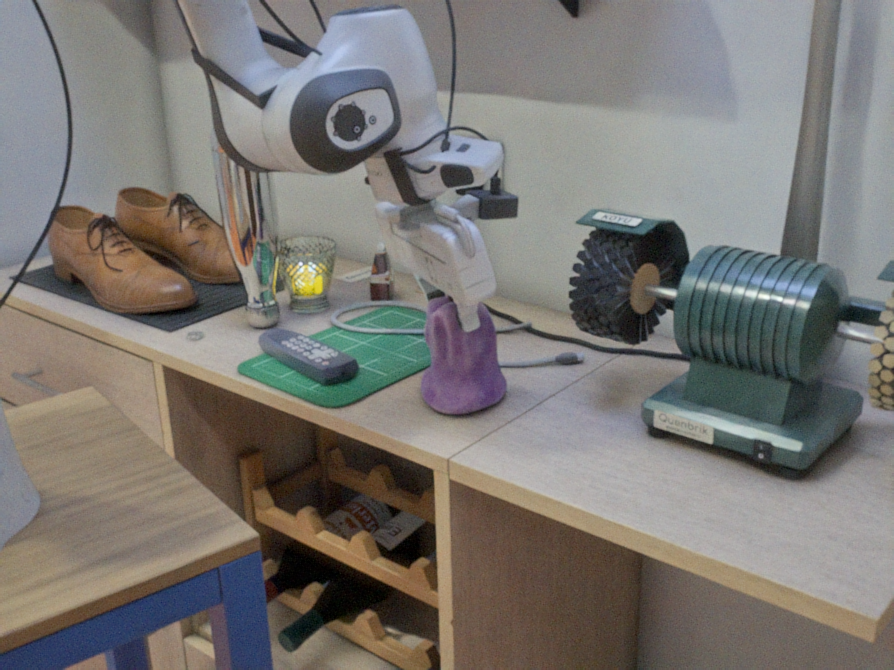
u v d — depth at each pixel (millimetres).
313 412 1135
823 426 978
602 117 1259
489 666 1170
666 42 1177
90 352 1406
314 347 1227
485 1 1316
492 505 1102
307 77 919
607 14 1213
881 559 846
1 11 1553
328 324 1362
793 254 1110
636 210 1267
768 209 1160
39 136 1642
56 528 894
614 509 927
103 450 1023
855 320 1006
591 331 1097
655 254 1088
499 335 1311
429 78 985
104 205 1757
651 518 912
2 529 871
